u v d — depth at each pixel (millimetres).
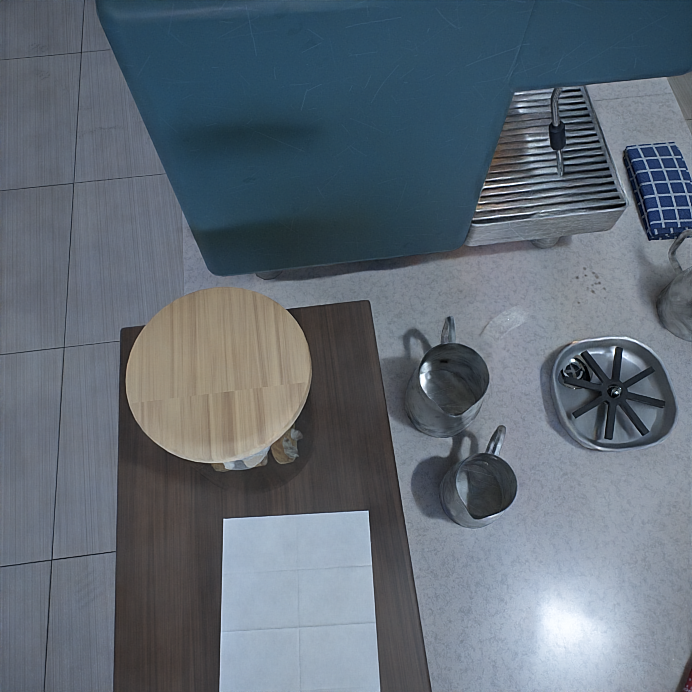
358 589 494
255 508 519
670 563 694
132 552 505
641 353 777
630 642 662
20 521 1582
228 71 456
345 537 509
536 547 701
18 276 1865
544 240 837
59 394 1716
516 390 775
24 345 1776
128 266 1877
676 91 2151
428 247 735
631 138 933
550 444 748
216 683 468
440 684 647
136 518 516
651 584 685
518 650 660
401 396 772
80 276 1863
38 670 1449
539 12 443
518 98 794
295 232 668
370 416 550
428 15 433
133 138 2072
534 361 790
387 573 498
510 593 682
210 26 419
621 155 920
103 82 2170
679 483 729
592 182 742
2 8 2317
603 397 742
